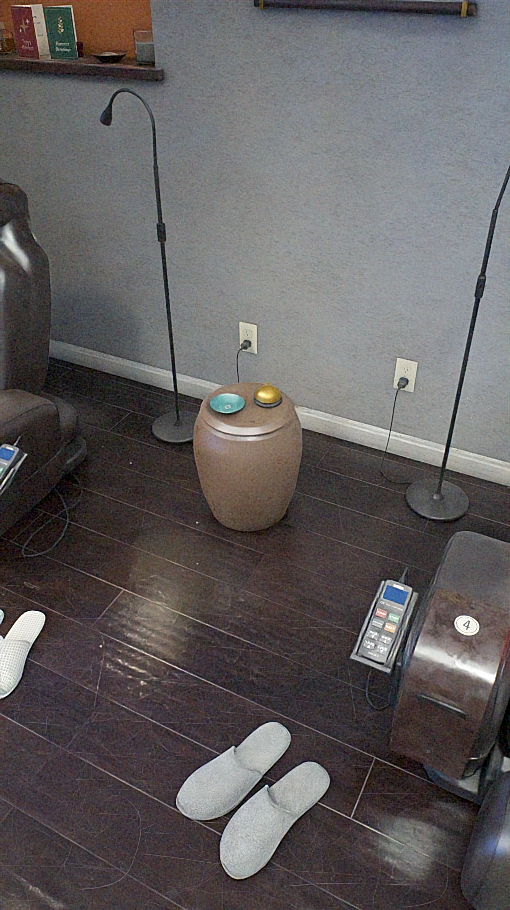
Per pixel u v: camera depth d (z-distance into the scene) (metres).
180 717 1.626
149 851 1.386
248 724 1.611
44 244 2.689
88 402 2.727
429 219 1.946
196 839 1.404
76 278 2.710
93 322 2.803
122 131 2.247
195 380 2.706
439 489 2.201
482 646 1.264
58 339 2.959
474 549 1.505
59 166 2.445
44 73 2.261
